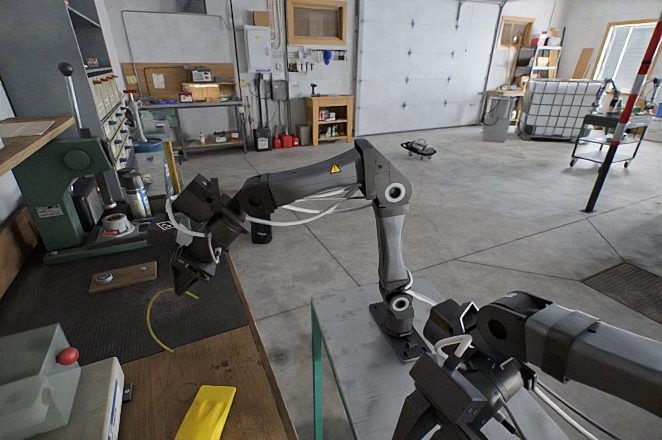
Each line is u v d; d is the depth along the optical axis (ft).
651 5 23.092
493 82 27.191
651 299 7.440
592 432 4.743
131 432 1.865
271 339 6.303
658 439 4.659
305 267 8.518
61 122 3.606
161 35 16.373
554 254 9.155
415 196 13.072
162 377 2.190
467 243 9.690
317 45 19.849
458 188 13.928
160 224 1.904
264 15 17.664
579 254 9.161
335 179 1.872
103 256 3.547
